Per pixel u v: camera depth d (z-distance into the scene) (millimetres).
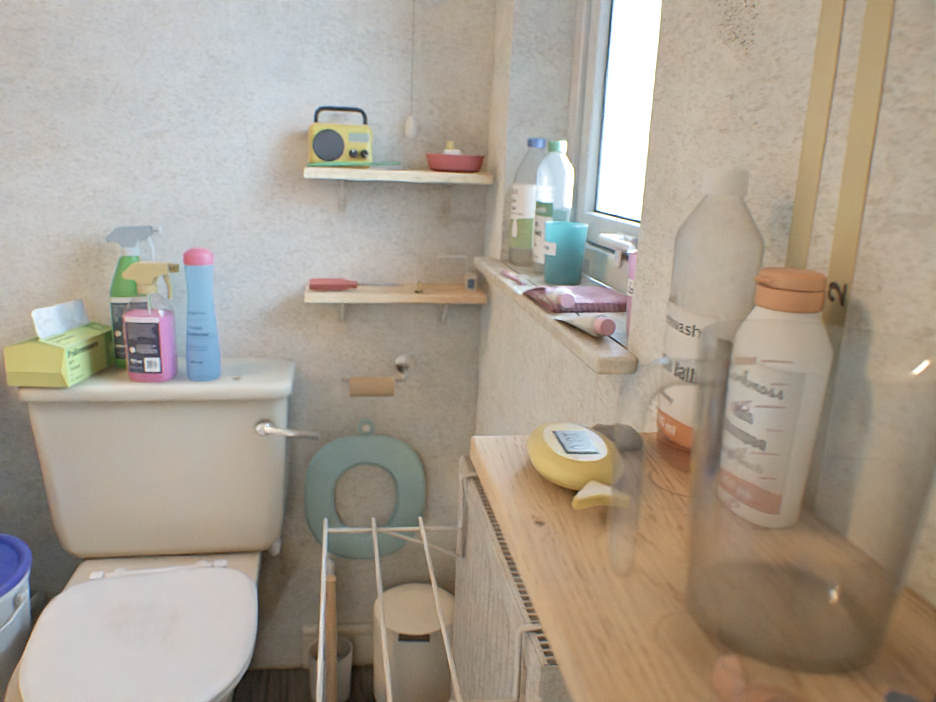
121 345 1498
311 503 1721
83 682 1110
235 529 1541
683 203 695
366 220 1610
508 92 1421
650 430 771
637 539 454
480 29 1545
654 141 759
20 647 1337
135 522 1499
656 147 754
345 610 1854
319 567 1811
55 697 1079
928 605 395
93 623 1248
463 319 1706
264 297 1617
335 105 1538
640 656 346
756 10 569
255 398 1444
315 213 1588
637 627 368
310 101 1527
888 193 432
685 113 690
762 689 263
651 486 530
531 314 1060
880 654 353
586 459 508
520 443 599
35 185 1481
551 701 844
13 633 1311
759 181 567
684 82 691
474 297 1557
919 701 279
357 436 1706
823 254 492
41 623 1249
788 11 528
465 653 1336
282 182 1560
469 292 1579
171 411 1440
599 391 924
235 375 1482
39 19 1405
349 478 1762
